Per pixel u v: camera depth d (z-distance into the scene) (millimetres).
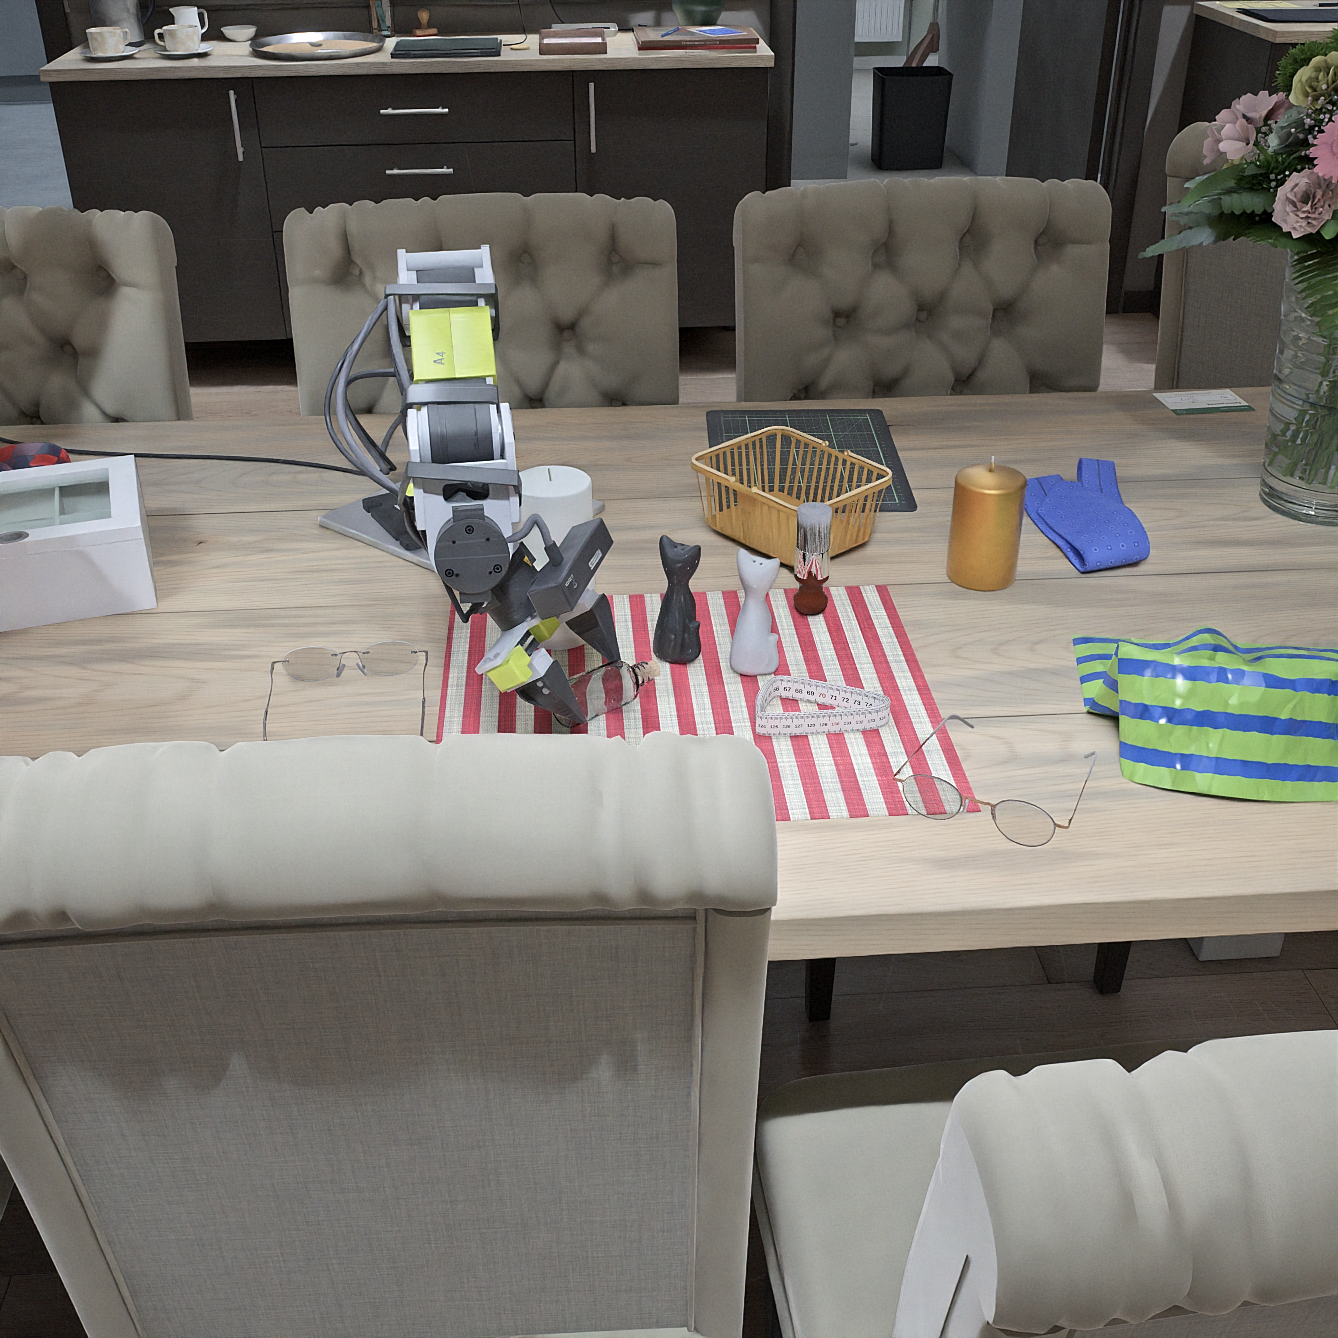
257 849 797
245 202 3897
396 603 1456
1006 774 1202
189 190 3871
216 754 844
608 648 1293
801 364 2016
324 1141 996
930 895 1074
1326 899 1081
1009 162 5484
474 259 1277
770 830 826
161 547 1566
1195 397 1916
